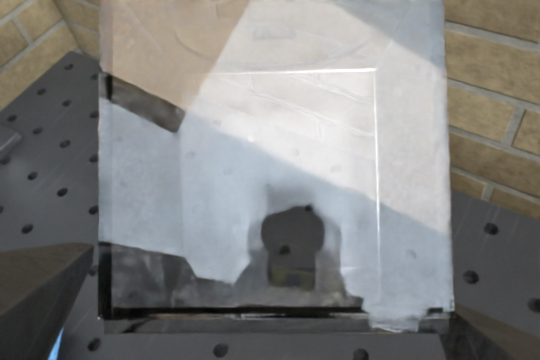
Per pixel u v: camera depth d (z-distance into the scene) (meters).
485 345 0.094
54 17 0.910
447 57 0.482
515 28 0.419
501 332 0.098
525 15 0.405
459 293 0.394
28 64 0.904
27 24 0.872
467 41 0.455
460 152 0.570
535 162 0.516
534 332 0.368
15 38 0.864
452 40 0.464
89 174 0.532
